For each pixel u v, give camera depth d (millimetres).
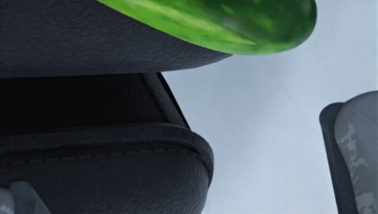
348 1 373
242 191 441
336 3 378
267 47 155
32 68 200
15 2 182
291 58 403
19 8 184
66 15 191
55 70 205
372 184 105
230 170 446
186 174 252
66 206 229
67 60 203
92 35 200
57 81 241
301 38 156
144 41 210
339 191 107
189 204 258
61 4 188
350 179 107
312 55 393
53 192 226
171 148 248
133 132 239
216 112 449
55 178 226
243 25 150
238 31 151
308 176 404
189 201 257
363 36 369
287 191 416
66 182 227
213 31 151
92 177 232
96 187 233
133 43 209
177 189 250
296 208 413
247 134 433
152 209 247
